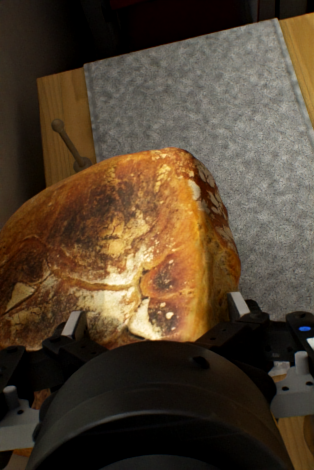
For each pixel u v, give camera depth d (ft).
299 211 1.803
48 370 0.792
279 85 1.991
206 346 0.656
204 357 0.506
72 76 2.165
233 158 1.911
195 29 2.974
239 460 0.415
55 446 0.413
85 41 4.516
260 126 1.941
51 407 0.522
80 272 1.051
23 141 2.190
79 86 2.142
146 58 2.117
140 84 2.086
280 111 1.951
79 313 0.927
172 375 0.465
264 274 1.744
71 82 2.155
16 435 0.628
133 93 2.076
